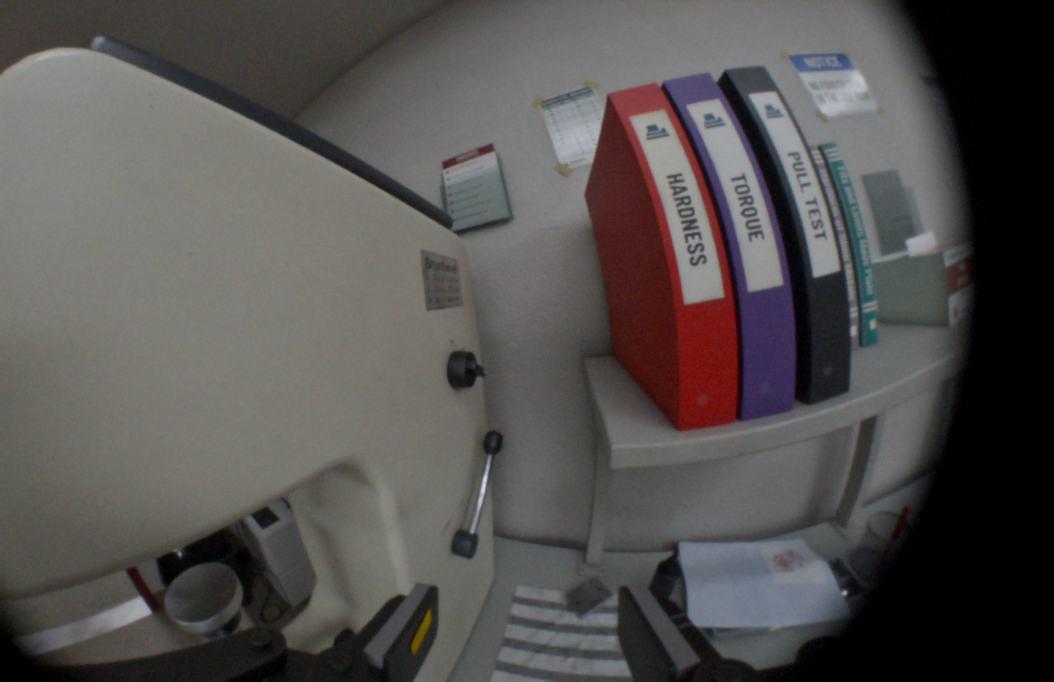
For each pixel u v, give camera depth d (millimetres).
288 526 701
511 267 492
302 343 119
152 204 65
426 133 627
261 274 106
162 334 64
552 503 389
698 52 262
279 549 626
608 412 181
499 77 519
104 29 284
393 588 131
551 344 438
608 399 205
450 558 188
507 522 431
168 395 61
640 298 199
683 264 129
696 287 122
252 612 462
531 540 393
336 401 129
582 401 394
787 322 78
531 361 456
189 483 56
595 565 259
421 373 211
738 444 82
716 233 115
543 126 463
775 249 87
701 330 118
